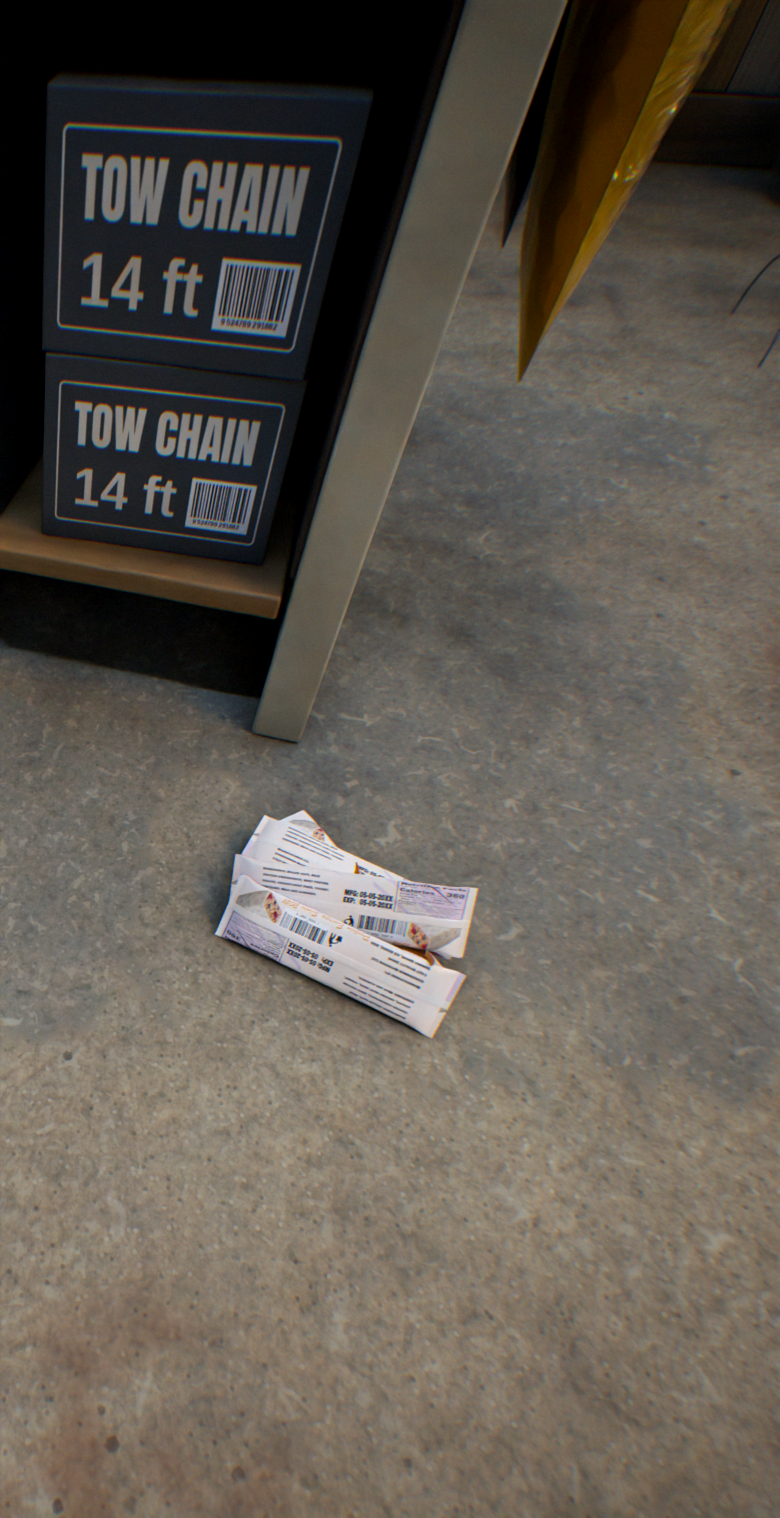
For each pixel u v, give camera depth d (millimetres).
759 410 956
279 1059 497
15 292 546
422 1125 471
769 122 1431
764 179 1440
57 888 575
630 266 1223
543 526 827
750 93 1421
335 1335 410
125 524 590
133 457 552
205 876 578
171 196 440
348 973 510
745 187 1417
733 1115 470
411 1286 422
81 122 429
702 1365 398
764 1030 501
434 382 1018
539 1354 402
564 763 635
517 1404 390
